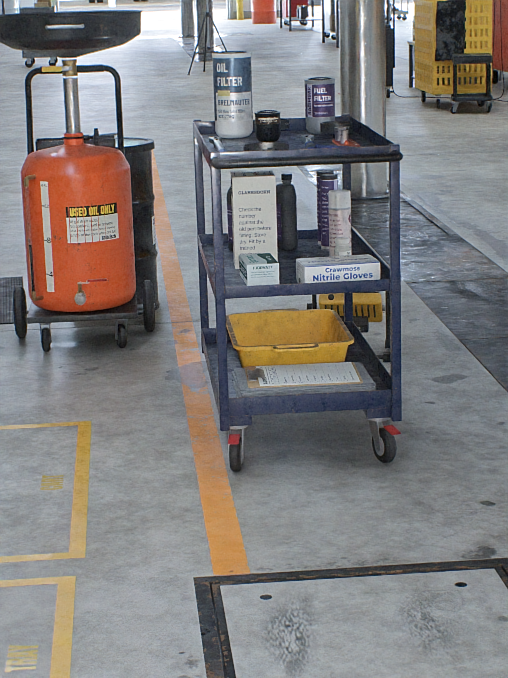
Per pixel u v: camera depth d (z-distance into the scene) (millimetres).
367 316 5431
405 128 12725
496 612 3283
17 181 10241
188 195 9381
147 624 3275
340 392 4194
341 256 4279
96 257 5487
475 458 4293
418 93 15997
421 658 3078
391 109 14376
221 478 4190
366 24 8836
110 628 3261
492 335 5686
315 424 4655
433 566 3542
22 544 3754
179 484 4154
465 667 3033
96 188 5433
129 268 5609
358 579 3480
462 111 13984
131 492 4102
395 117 13636
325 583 3464
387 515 3874
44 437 4609
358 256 4270
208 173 10345
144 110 15042
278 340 4917
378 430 4253
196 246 7668
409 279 6718
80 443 4538
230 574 3530
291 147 4413
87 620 3305
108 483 4179
